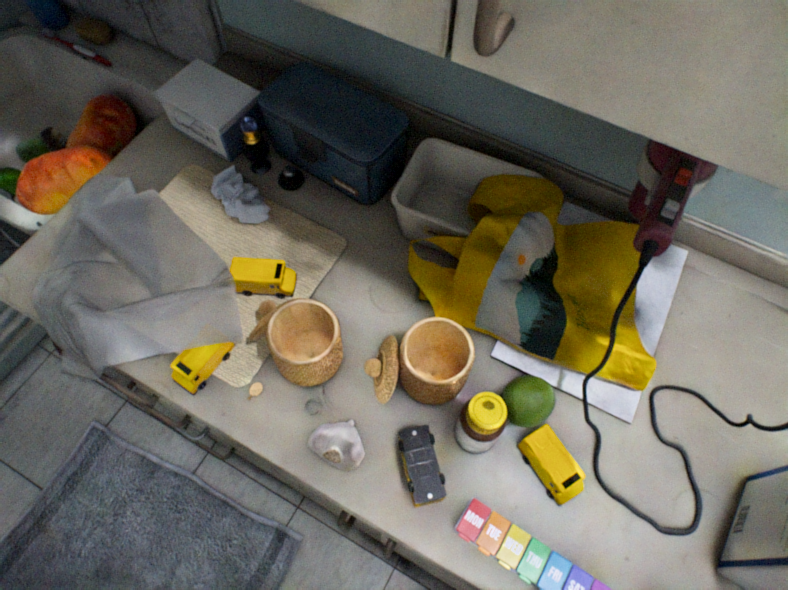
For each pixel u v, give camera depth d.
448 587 1.402
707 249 0.831
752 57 0.244
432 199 0.877
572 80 0.299
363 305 0.791
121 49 1.150
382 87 0.928
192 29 1.048
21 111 1.244
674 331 0.780
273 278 0.756
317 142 0.792
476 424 0.604
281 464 0.688
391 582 1.405
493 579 0.630
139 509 1.469
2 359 1.566
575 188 0.868
